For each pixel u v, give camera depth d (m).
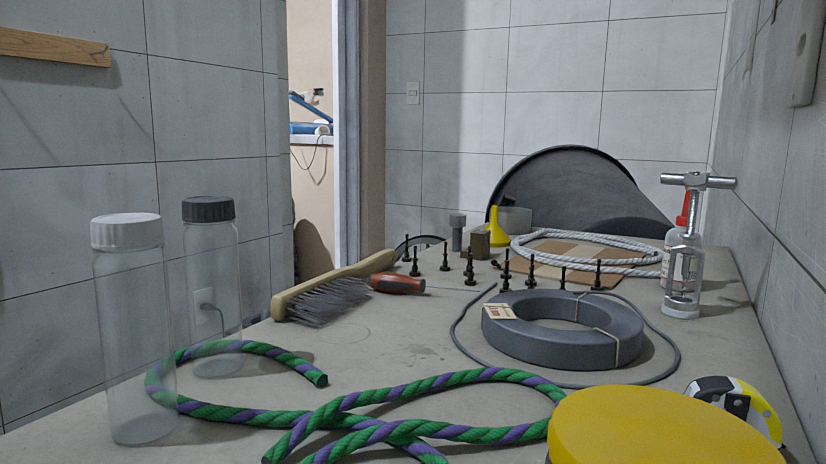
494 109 2.540
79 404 0.387
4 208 1.172
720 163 1.472
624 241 1.001
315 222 3.028
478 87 2.557
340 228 2.688
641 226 1.347
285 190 2.155
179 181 1.577
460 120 2.627
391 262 0.776
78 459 0.324
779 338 0.501
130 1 1.383
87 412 0.377
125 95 1.397
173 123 1.538
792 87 0.524
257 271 1.918
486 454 0.339
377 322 0.565
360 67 2.629
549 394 0.408
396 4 2.679
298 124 3.022
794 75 0.521
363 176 2.728
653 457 0.217
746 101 1.009
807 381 0.393
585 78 2.331
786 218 0.532
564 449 0.222
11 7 1.144
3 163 1.162
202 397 0.401
